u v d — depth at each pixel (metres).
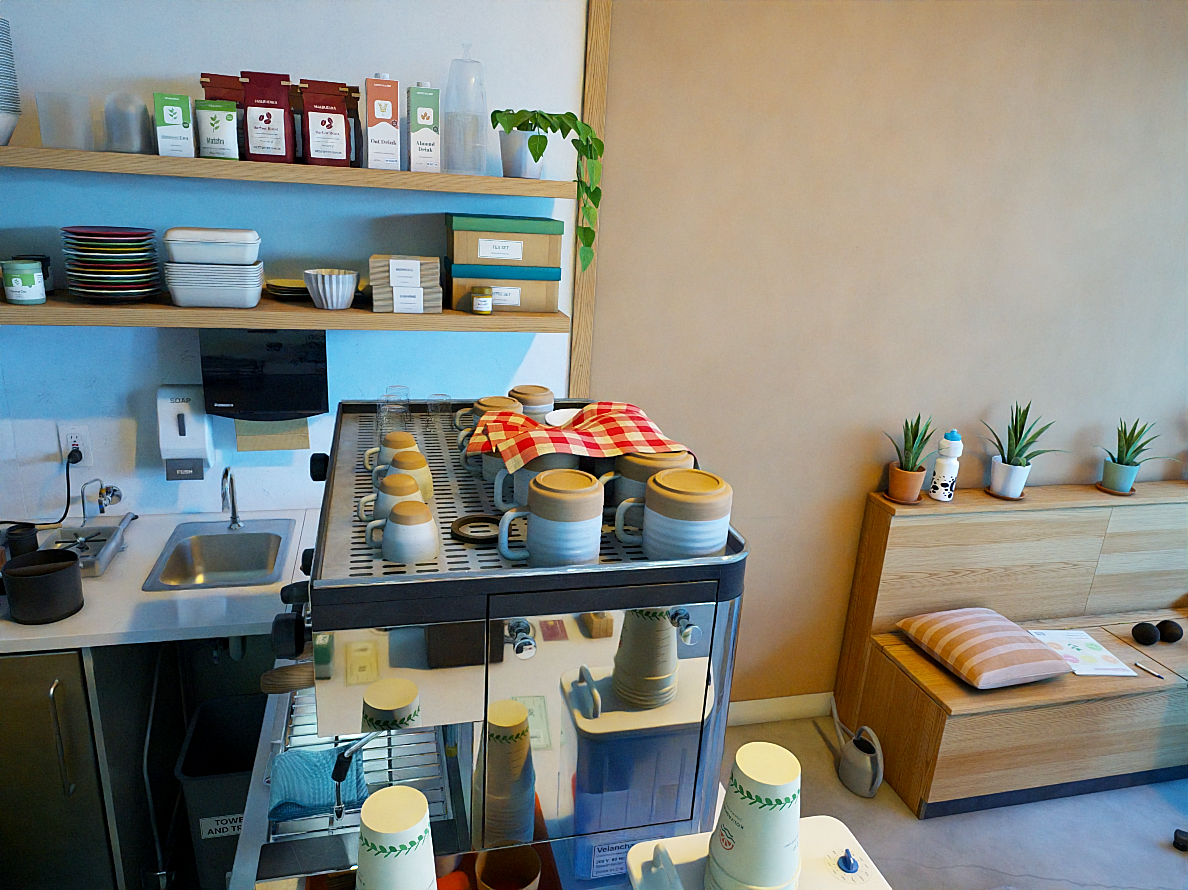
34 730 1.701
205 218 2.045
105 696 1.764
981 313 2.690
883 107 2.388
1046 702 2.499
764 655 2.912
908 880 2.335
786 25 2.247
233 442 2.219
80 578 1.729
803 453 2.689
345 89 1.851
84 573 1.861
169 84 1.938
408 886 0.765
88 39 1.872
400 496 0.962
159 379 2.124
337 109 1.842
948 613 2.723
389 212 2.146
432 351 2.275
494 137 2.152
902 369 2.682
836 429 2.692
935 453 2.820
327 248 2.136
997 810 2.631
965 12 2.360
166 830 2.225
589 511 0.863
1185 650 2.826
